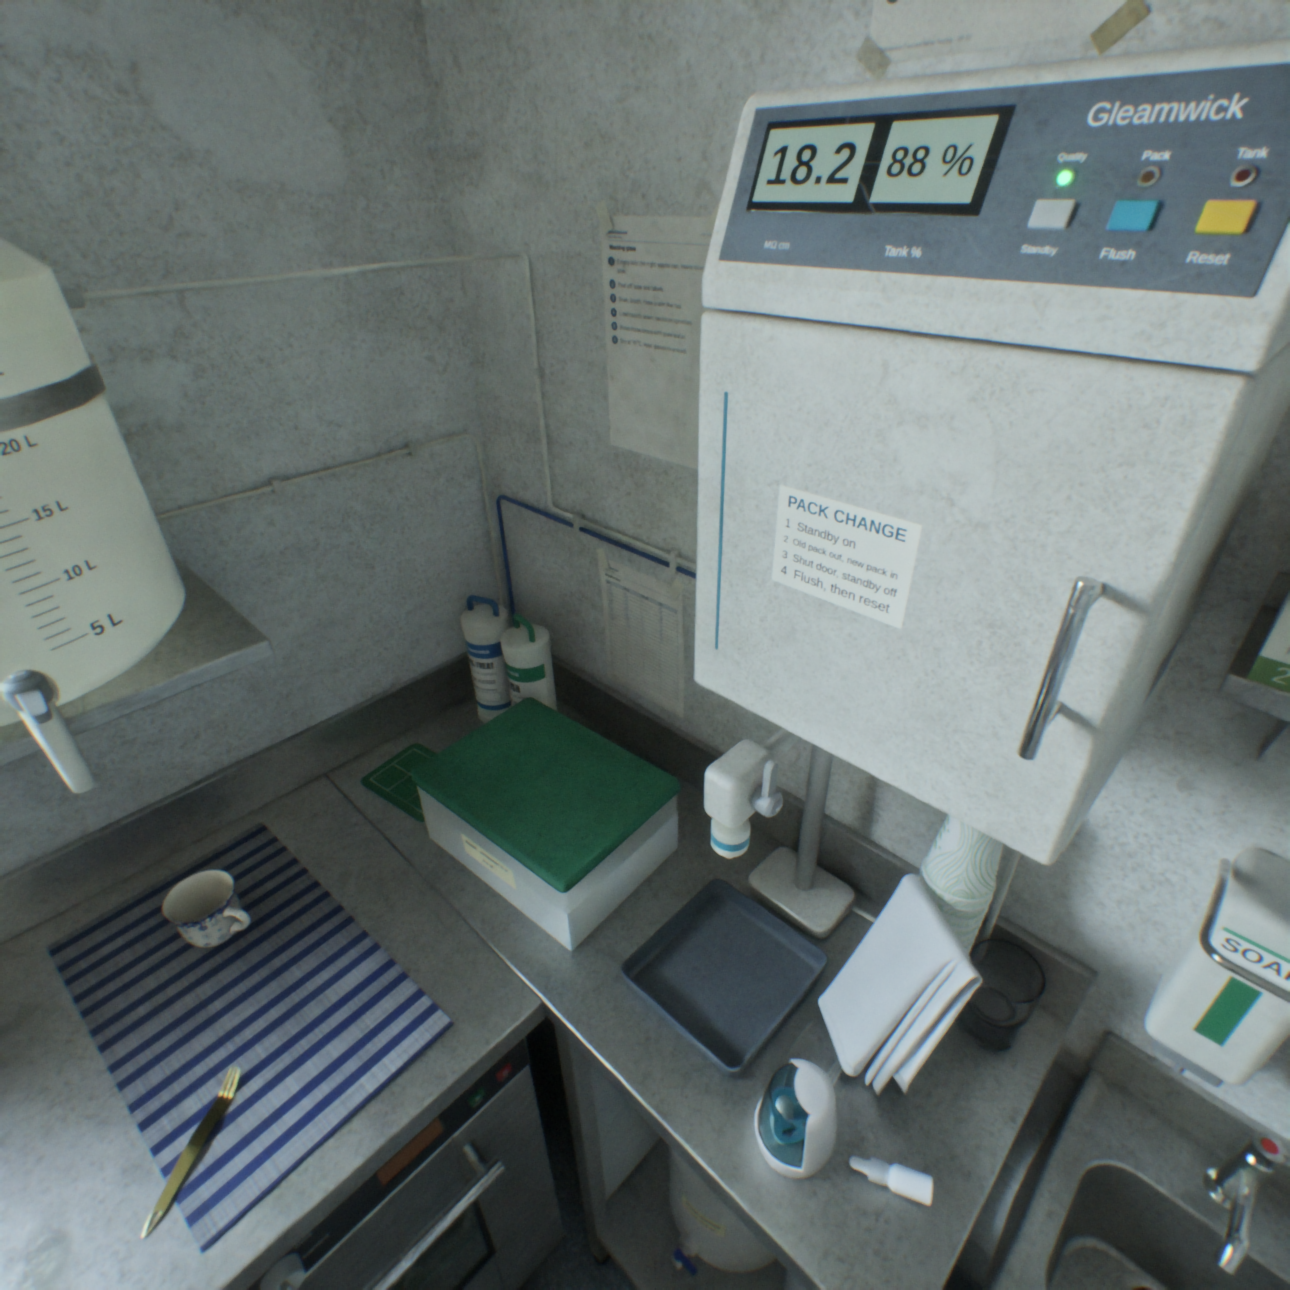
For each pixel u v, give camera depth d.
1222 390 0.364
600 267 0.970
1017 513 0.458
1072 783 0.506
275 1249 0.752
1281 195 0.337
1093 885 0.828
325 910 1.079
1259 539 0.594
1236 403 0.363
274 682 1.213
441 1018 0.937
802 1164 0.767
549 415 1.172
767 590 0.632
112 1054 0.906
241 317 0.986
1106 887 0.818
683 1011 0.938
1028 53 0.572
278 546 1.135
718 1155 0.802
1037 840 0.544
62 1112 0.853
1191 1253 0.806
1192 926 0.766
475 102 1.007
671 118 0.809
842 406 0.512
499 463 1.329
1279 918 0.619
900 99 0.447
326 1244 0.853
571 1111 1.117
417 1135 0.904
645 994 0.930
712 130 0.781
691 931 1.037
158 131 0.856
